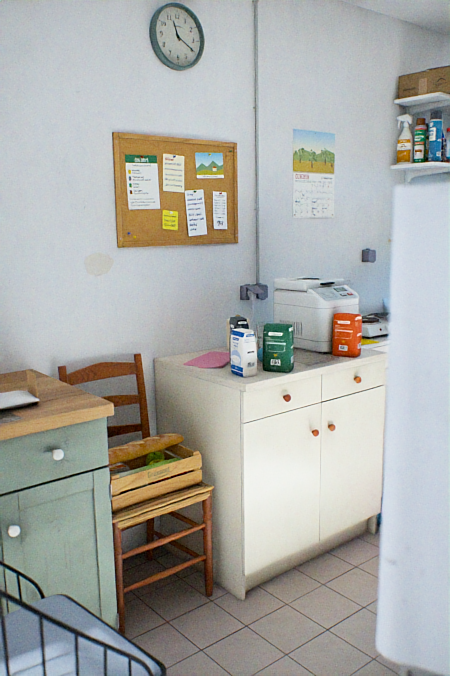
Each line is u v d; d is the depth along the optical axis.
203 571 2.575
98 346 2.495
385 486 0.791
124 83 2.413
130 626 2.250
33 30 2.168
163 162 2.558
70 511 1.850
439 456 0.739
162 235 2.603
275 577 2.552
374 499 2.822
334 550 2.756
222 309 2.872
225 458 2.358
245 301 2.954
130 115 2.448
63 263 2.355
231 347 2.352
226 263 2.851
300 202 3.090
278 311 2.837
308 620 2.269
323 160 3.153
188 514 2.608
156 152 2.532
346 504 2.696
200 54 2.573
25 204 2.234
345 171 3.272
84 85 2.313
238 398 2.252
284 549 2.480
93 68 2.326
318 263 3.235
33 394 1.869
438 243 0.701
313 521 2.570
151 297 2.622
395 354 0.754
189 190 2.657
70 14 2.242
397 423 0.763
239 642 2.154
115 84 2.390
